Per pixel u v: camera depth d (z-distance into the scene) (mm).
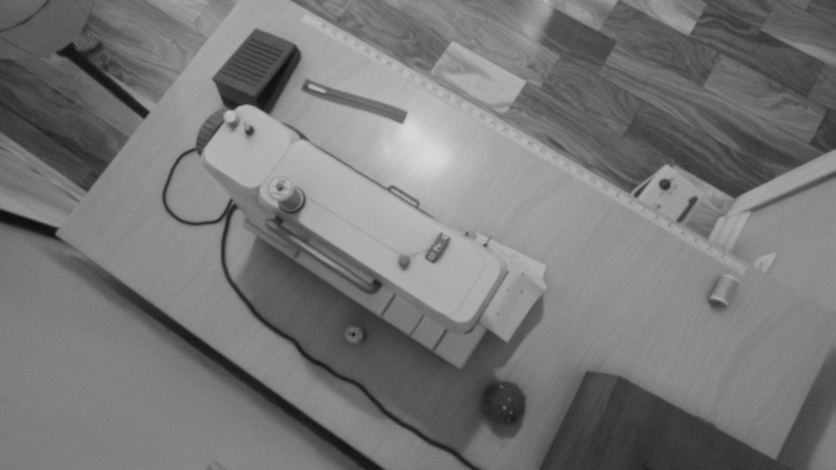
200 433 578
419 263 552
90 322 689
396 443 789
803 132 1644
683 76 1701
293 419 853
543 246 843
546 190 862
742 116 1664
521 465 775
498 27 1764
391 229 561
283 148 585
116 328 731
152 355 719
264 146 586
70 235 879
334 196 571
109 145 1730
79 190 1682
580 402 750
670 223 842
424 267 551
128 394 557
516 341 813
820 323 800
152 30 1816
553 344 810
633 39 1736
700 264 827
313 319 833
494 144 883
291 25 947
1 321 532
